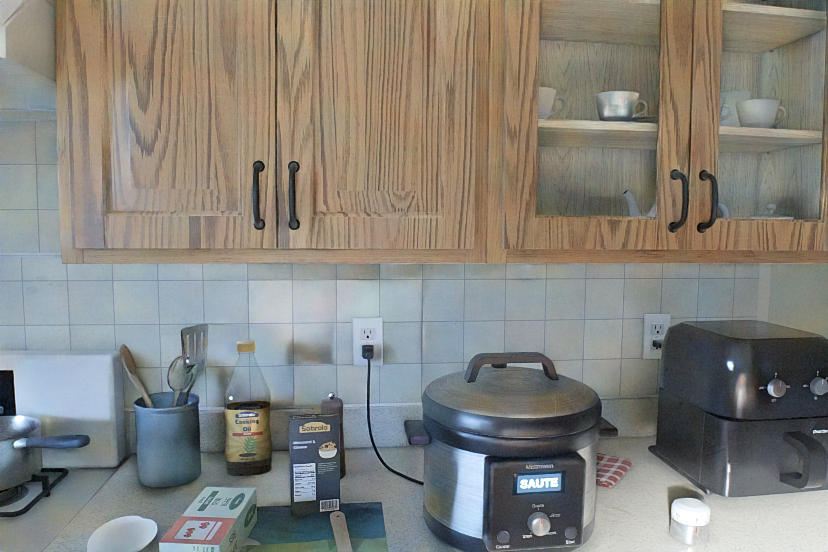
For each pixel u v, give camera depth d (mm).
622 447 1431
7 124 1276
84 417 1275
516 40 1073
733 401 1097
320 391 1408
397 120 1062
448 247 1091
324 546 977
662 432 1310
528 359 1013
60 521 1055
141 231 1027
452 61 1063
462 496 926
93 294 1329
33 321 1319
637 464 1327
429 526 999
